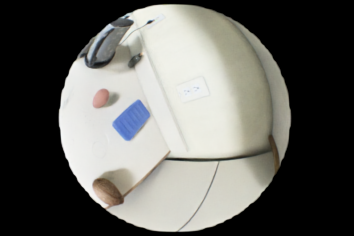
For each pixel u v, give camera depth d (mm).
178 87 367
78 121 179
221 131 352
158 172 437
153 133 452
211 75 292
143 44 345
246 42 152
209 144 402
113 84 318
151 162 402
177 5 139
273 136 197
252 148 294
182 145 456
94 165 194
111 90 309
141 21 277
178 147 475
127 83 376
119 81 342
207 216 122
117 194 155
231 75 254
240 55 200
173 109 426
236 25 113
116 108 323
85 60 162
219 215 105
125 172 289
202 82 314
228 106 303
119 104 336
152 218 149
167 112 423
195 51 277
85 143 191
